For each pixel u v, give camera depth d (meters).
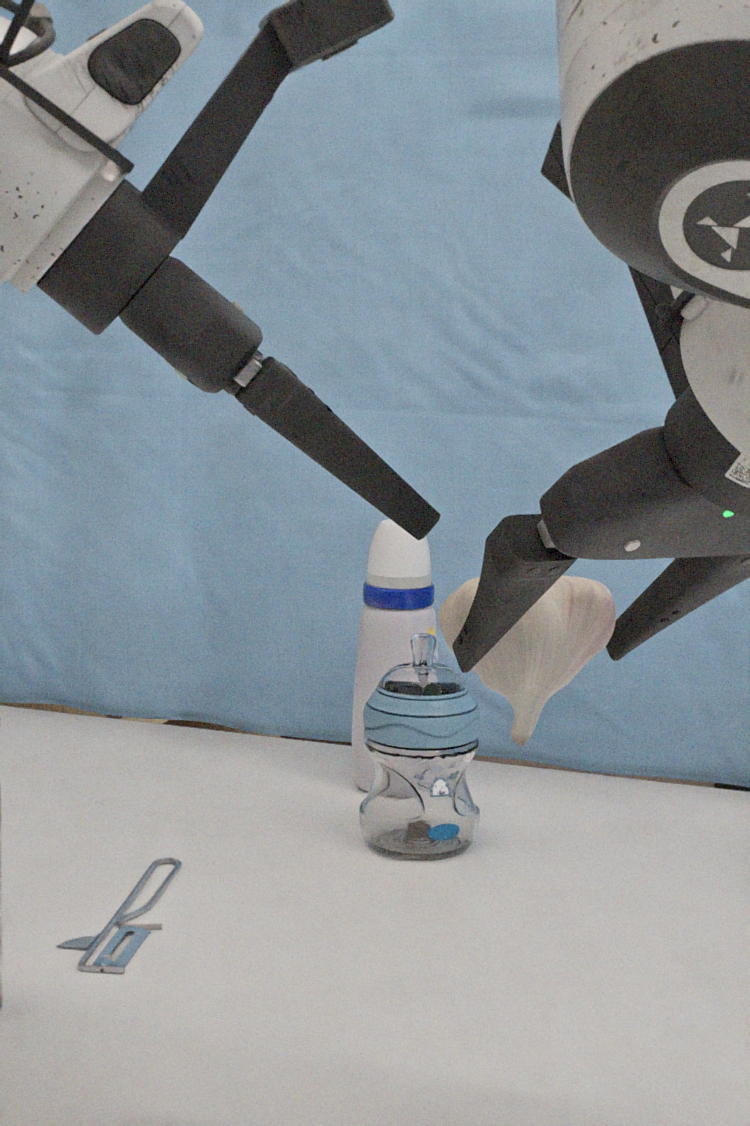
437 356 1.463
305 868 1.235
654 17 0.546
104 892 1.185
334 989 1.045
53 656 1.620
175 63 0.733
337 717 1.528
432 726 1.231
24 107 0.720
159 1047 0.969
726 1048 0.980
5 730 1.543
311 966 1.076
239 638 1.549
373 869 1.235
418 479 1.483
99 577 1.584
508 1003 1.030
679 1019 1.014
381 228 1.461
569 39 0.582
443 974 1.068
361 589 1.508
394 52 1.439
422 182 1.448
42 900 1.169
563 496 0.712
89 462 1.576
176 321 0.736
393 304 1.468
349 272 1.472
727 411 0.654
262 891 1.192
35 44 0.724
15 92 0.720
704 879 1.228
